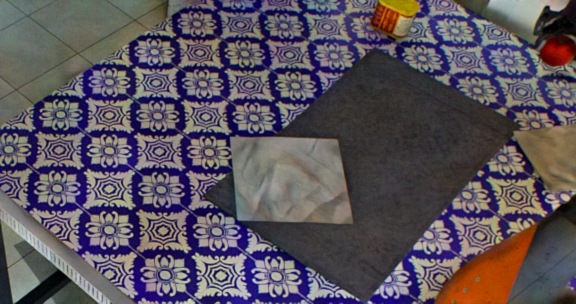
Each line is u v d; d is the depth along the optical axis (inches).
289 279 61.44
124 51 75.34
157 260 62.10
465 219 65.20
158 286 60.77
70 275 62.92
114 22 133.29
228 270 61.75
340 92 72.82
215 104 71.73
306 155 68.32
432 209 65.47
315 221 64.33
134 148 68.51
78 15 134.06
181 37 76.67
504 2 80.56
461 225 64.84
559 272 38.82
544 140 70.30
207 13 78.78
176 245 62.94
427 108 72.01
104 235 63.30
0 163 67.19
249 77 73.82
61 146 68.43
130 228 63.75
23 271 105.04
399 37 77.14
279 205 65.19
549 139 70.39
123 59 74.72
